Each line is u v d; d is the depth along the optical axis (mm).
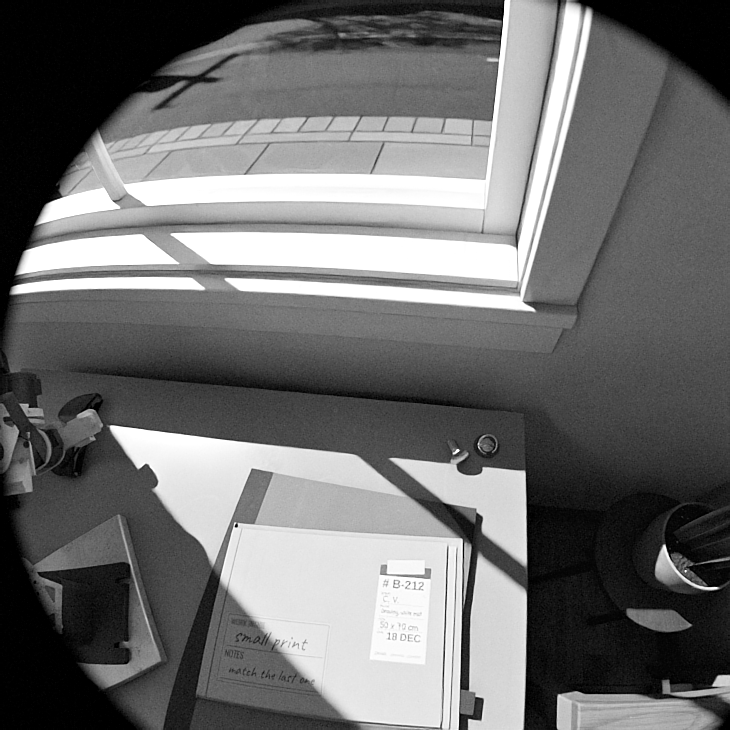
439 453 543
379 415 575
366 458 539
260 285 455
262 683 384
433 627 416
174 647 411
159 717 366
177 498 507
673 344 488
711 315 434
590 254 369
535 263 388
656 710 346
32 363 729
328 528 480
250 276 464
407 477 524
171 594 442
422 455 541
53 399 592
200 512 498
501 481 521
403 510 492
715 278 388
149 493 510
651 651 1030
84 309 529
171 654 406
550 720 438
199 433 559
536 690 517
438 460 537
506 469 530
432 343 524
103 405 585
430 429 562
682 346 488
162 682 389
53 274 483
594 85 241
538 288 416
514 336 494
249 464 534
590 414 666
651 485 927
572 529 1225
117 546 454
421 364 592
